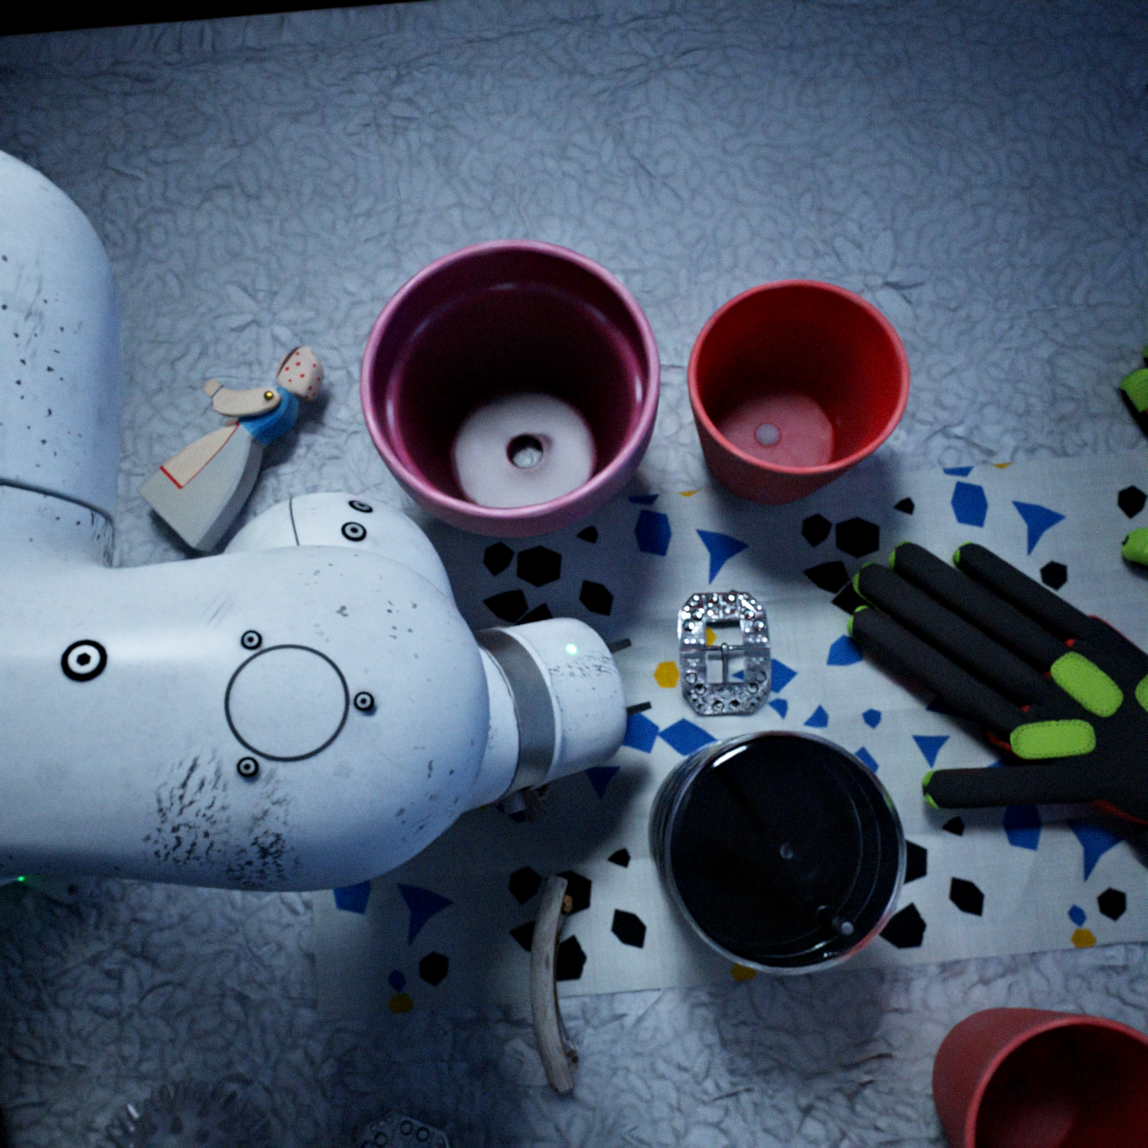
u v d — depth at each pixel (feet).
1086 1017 1.607
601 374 1.922
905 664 1.937
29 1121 1.876
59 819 0.672
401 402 1.809
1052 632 1.991
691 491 2.074
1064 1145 1.832
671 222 2.174
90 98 2.220
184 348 2.131
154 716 0.677
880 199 2.181
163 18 4.984
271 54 2.239
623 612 2.031
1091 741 1.883
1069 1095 1.855
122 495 2.079
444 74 2.228
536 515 1.631
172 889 1.946
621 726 1.716
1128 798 1.866
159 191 2.185
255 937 1.931
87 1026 1.904
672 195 2.183
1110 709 1.891
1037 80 2.223
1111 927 1.926
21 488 0.752
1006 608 1.942
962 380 2.117
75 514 0.775
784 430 2.063
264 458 2.092
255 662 0.698
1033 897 1.936
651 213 2.177
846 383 1.974
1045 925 1.927
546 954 1.871
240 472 1.982
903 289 2.150
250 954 1.926
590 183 2.187
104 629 0.690
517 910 1.934
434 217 2.176
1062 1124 1.848
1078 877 1.942
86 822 0.675
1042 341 2.131
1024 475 2.078
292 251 2.164
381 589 0.763
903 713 1.996
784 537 2.057
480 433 2.056
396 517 1.223
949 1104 1.691
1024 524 2.060
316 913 1.934
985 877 1.942
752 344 1.963
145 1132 1.668
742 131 2.205
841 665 2.012
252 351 2.130
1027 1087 1.850
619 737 1.719
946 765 1.978
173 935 1.932
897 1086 1.883
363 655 0.723
